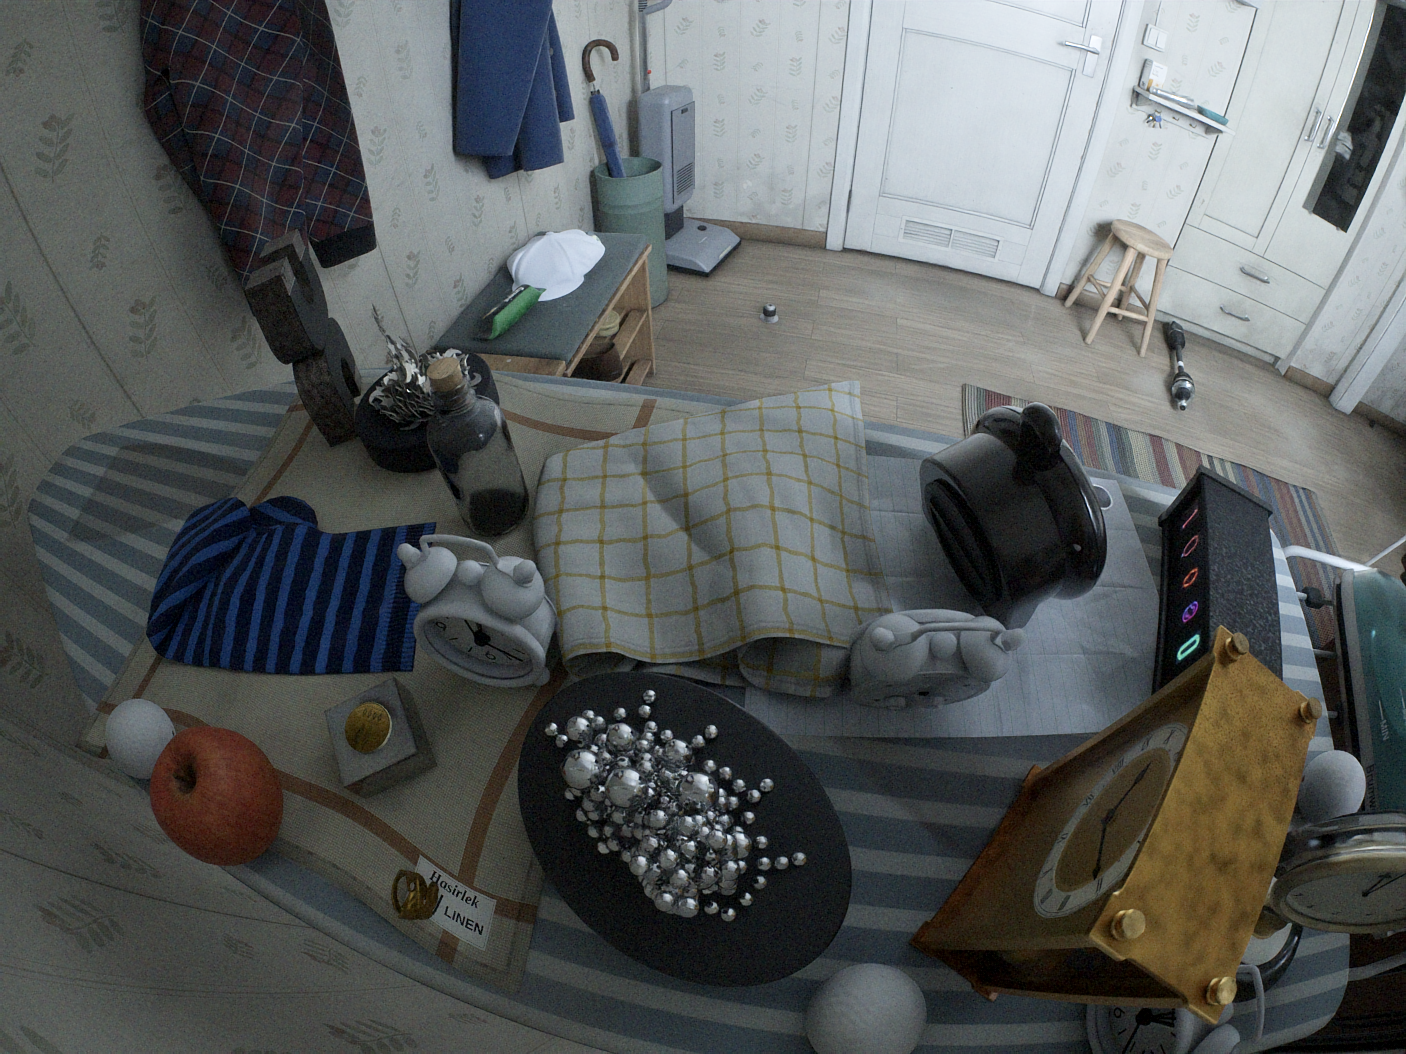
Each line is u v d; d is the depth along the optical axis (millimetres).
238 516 297
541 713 218
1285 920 154
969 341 1868
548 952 195
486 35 816
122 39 285
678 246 2061
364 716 229
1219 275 1773
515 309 1100
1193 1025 117
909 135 1789
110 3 242
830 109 1770
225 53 390
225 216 507
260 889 195
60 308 360
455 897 205
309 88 512
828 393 362
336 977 320
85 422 432
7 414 322
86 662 250
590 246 1208
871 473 342
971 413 1635
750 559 271
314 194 618
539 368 1051
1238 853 93
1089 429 1617
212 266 566
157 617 251
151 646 262
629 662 257
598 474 321
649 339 1621
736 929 174
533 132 1021
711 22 1580
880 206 2035
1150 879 94
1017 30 1354
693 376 1720
